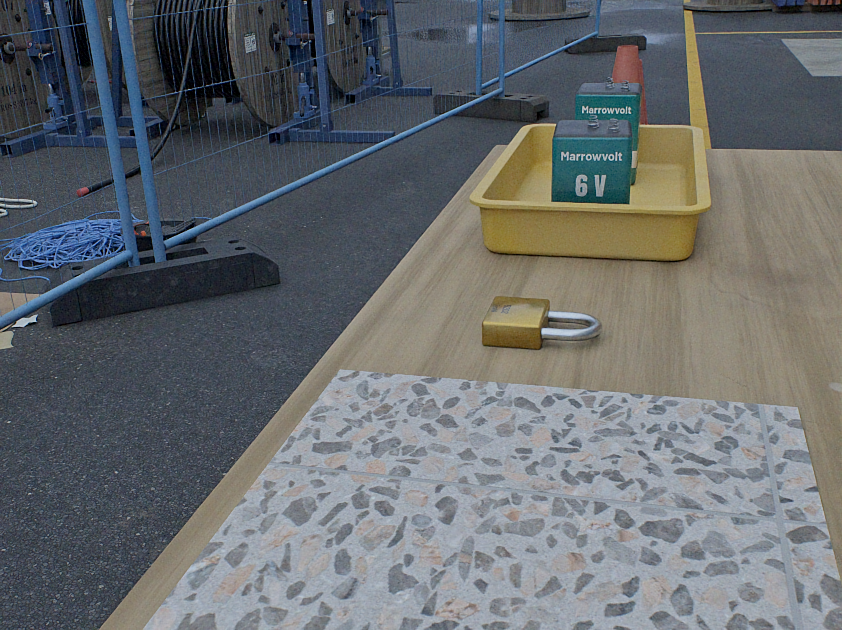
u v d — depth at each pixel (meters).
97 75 2.861
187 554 0.420
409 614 0.373
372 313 0.679
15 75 5.731
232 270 3.167
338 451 0.493
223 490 0.468
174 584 0.401
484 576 0.393
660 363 0.585
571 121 0.804
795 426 0.500
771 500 0.437
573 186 0.769
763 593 0.377
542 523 0.427
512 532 0.421
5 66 5.640
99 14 6.595
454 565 0.401
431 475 0.468
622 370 0.577
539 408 0.529
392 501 0.448
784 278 0.715
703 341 0.613
